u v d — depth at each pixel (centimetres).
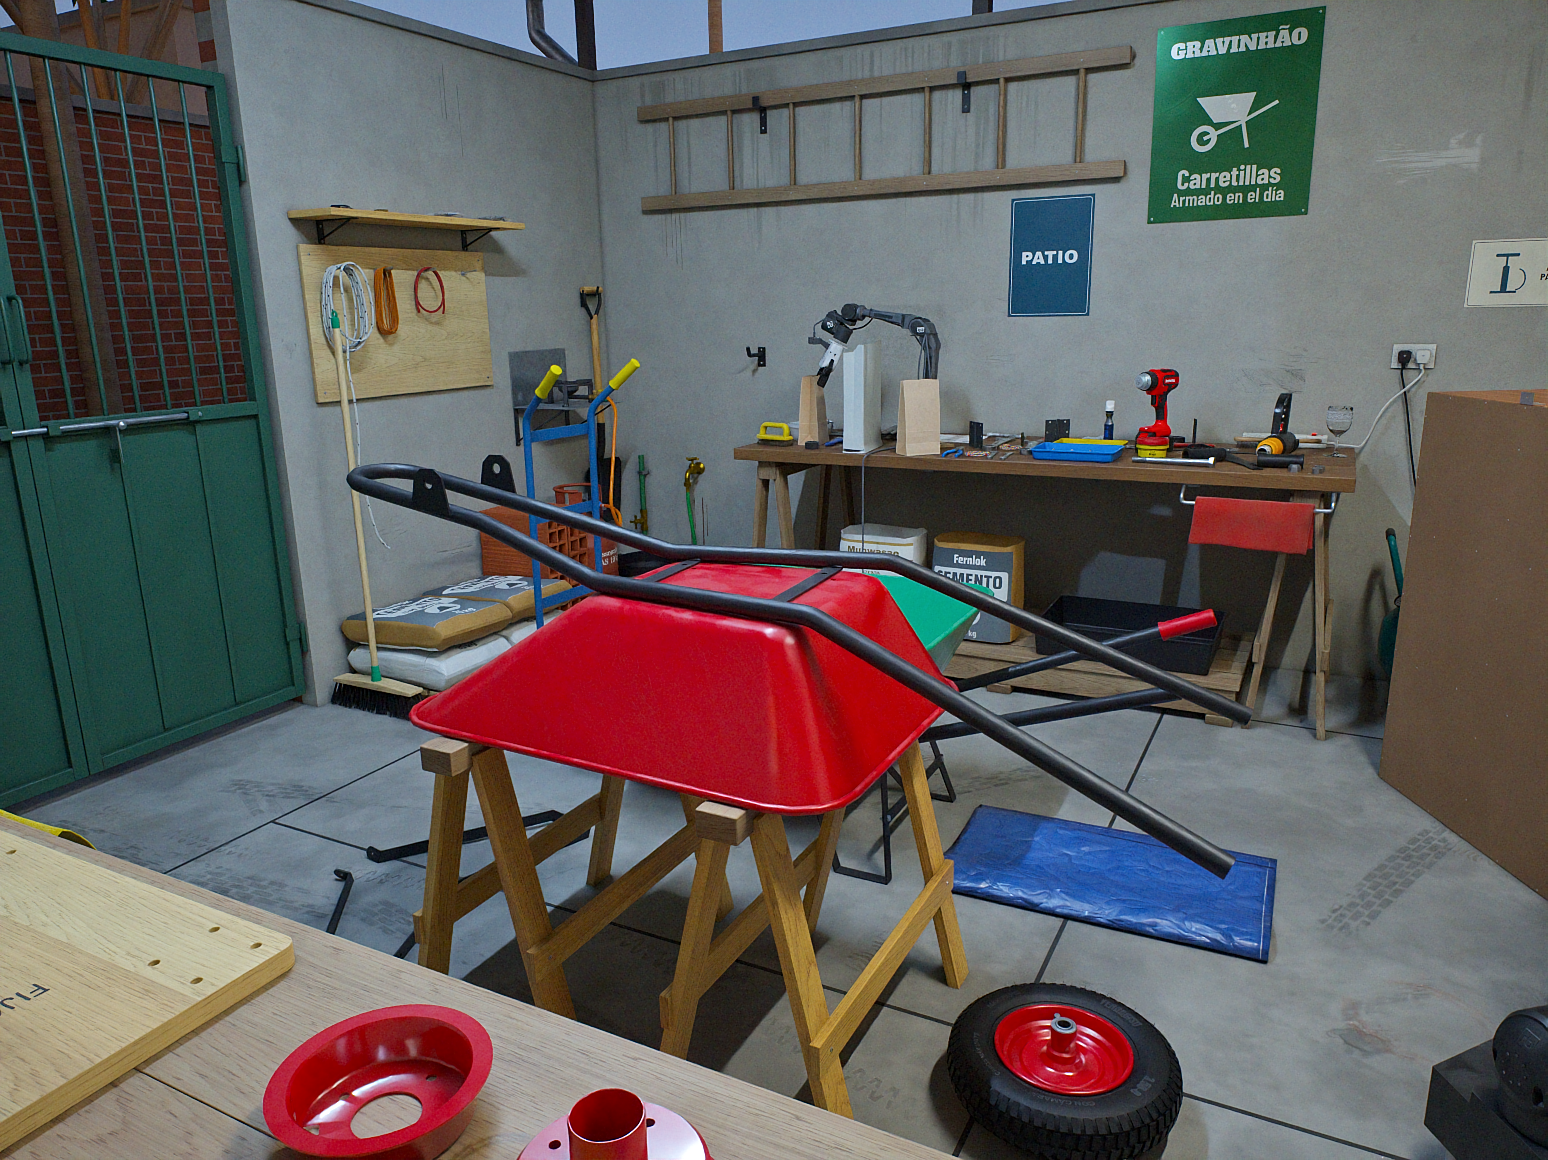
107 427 300.4
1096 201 381.6
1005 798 291.0
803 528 466.4
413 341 388.8
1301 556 376.4
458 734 182.0
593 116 468.2
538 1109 62.9
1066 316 395.2
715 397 472.2
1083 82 371.5
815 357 445.7
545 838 227.7
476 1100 63.0
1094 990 209.5
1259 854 259.1
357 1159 57.1
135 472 310.5
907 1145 59.6
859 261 427.5
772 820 160.2
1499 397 255.3
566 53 488.6
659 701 167.2
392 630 359.9
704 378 472.7
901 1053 193.1
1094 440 371.9
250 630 348.8
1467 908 234.6
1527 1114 145.3
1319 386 362.0
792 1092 184.1
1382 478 359.4
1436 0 324.4
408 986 74.6
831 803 153.5
